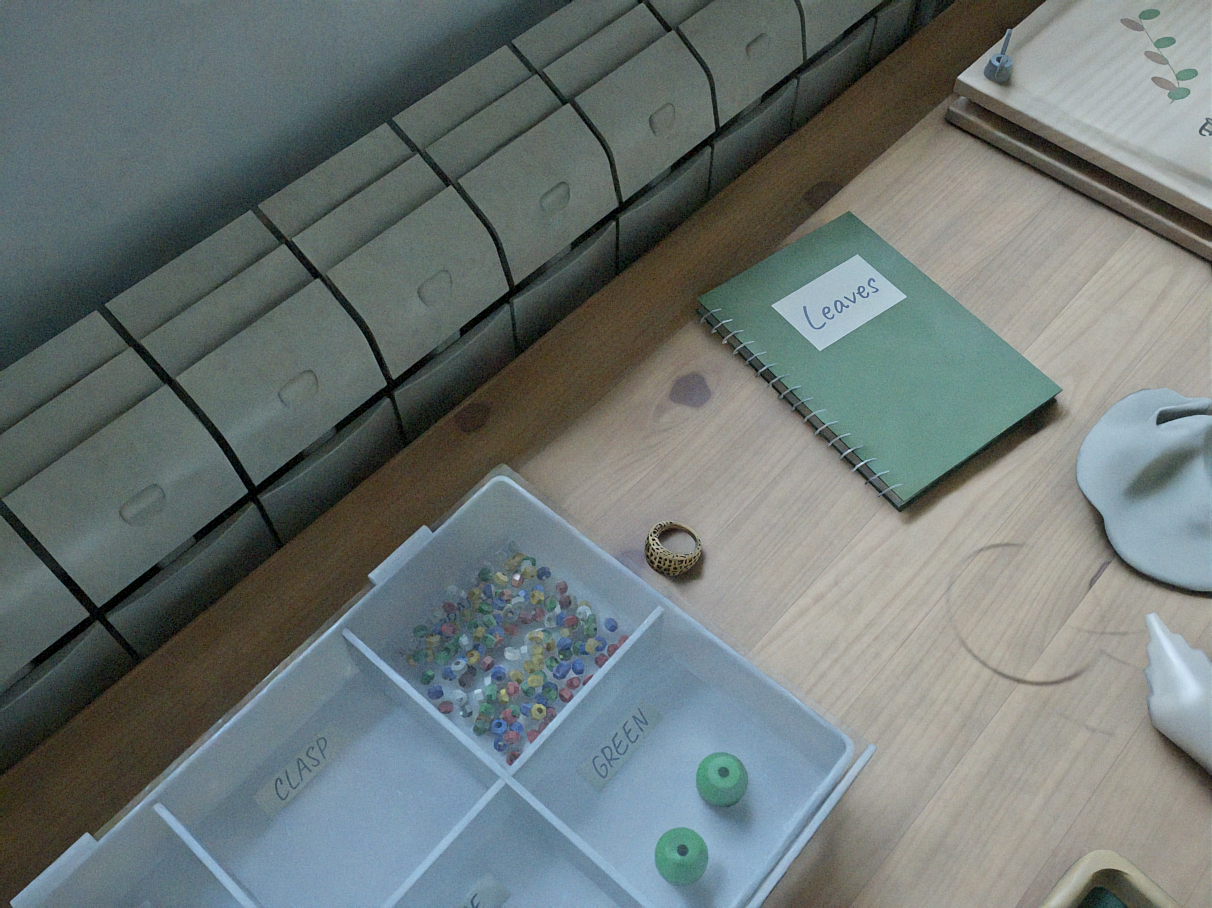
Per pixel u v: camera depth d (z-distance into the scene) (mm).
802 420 527
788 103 664
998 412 517
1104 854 398
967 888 410
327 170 513
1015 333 556
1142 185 579
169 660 461
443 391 556
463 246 520
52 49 429
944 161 626
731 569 484
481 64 554
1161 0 655
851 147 633
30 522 430
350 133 575
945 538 492
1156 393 517
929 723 445
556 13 576
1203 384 538
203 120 501
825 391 524
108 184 483
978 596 476
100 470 443
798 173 621
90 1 430
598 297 571
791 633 467
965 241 592
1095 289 573
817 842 419
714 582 480
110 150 474
